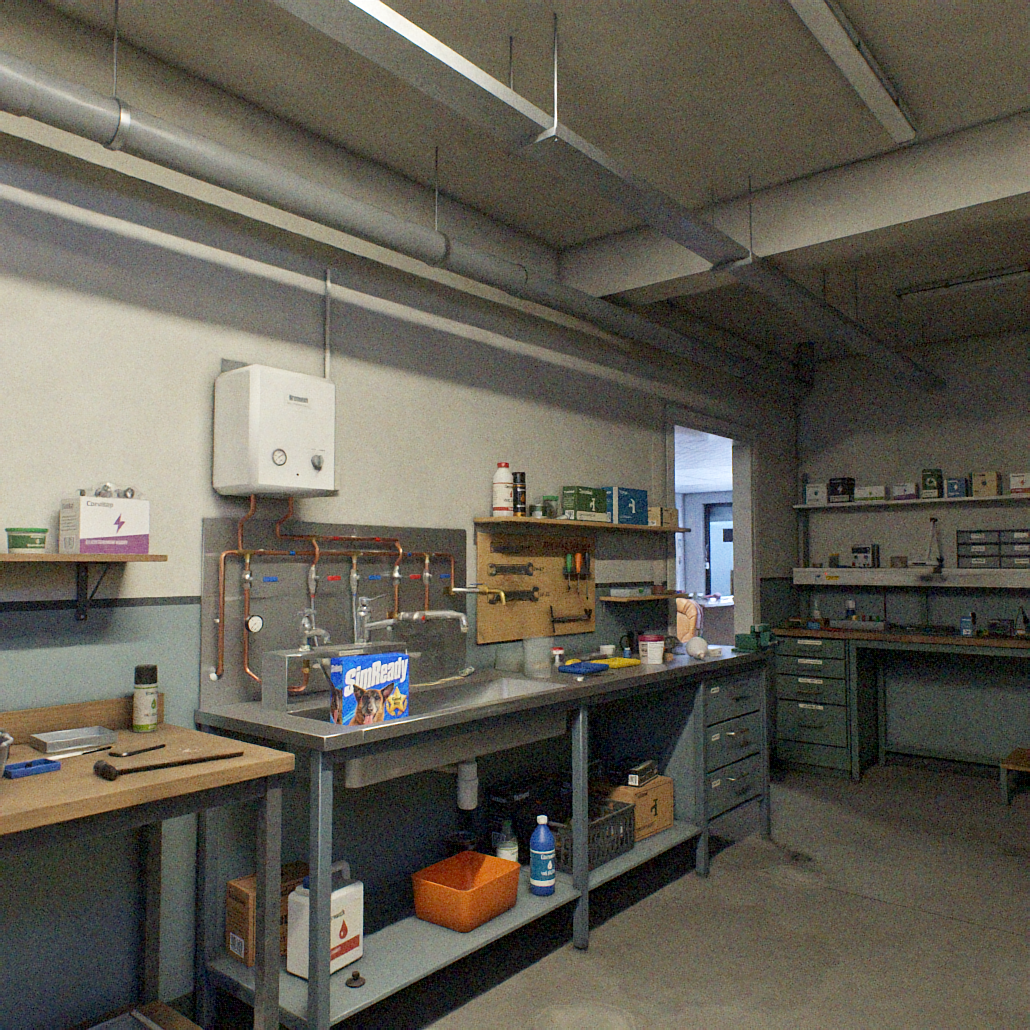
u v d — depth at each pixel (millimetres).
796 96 2582
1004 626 4789
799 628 5393
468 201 3328
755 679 4029
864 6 2165
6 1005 2012
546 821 2852
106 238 2260
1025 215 2838
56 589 2132
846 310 4765
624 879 3505
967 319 4942
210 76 2473
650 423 4432
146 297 2340
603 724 3891
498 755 3410
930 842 3967
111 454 2250
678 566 12277
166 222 2393
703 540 12300
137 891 2263
